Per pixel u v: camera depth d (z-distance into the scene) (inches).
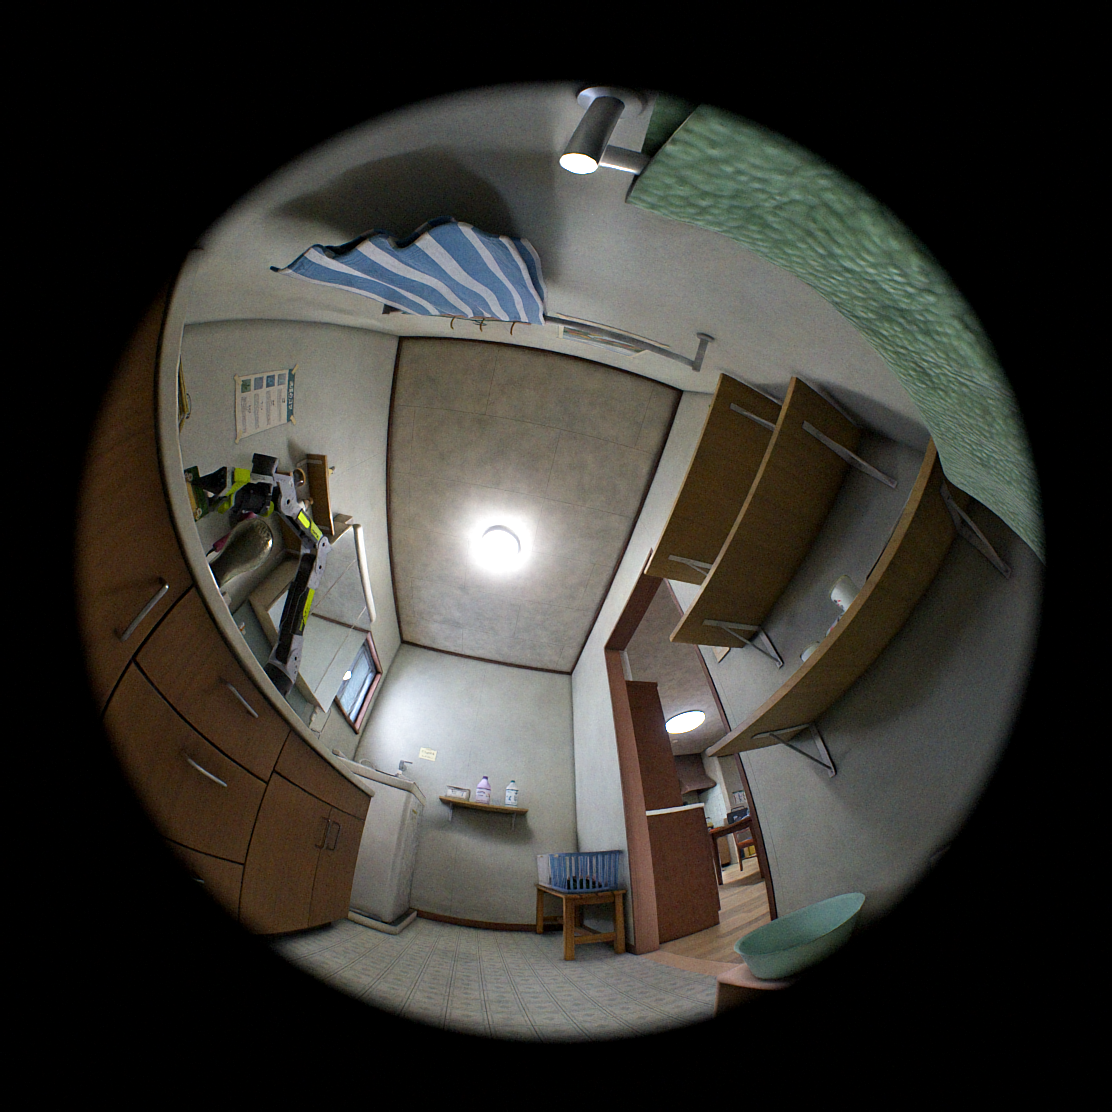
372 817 37.19
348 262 5.20
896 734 9.22
